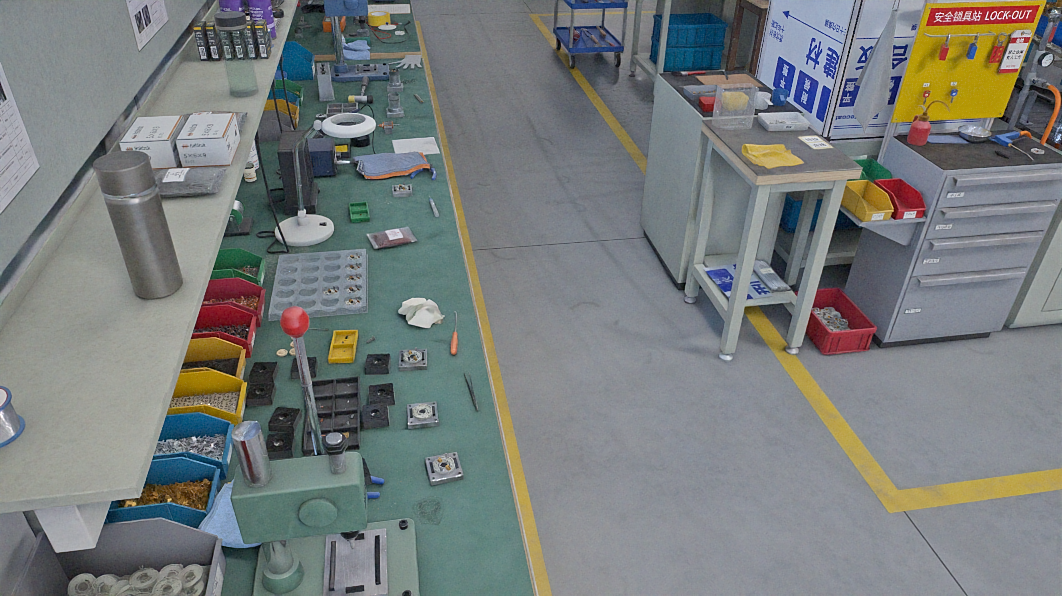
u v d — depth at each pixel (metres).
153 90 1.769
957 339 3.061
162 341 1.012
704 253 3.120
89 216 1.301
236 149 1.545
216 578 1.151
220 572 1.175
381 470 1.388
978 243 2.721
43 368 0.961
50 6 1.255
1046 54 2.735
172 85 1.876
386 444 1.443
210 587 1.108
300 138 1.969
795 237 3.203
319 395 1.534
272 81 1.963
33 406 0.902
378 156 2.540
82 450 0.844
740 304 2.782
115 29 1.547
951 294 2.874
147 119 1.519
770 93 3.127
